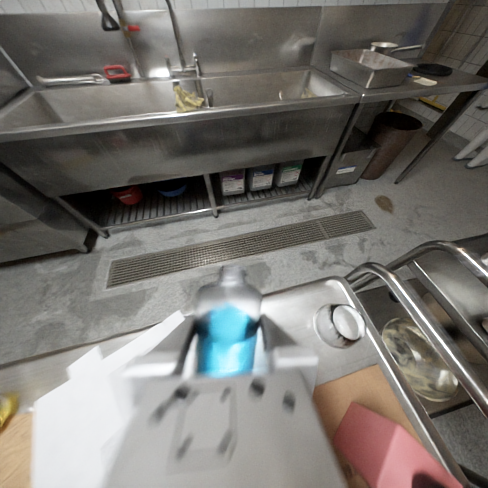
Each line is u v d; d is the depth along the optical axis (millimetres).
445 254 517
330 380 353
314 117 1092
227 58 1292
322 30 1293
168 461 63
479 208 1735
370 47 1346
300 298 446
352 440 268
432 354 806
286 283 1306
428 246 413
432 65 1376
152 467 62
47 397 338
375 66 1276
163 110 1346
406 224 1623
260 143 1146
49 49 1069
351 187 1921
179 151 1061
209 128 997
